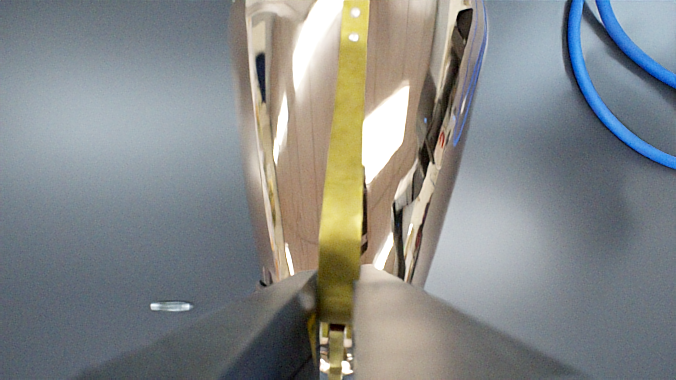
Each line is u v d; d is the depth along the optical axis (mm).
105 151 266
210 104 266
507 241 255
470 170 259
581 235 254
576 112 259
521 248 255
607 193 256
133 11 272
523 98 261
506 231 255
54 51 271
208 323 56
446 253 256
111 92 268
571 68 262
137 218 262
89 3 273
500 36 264
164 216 262
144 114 267
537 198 256
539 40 263
